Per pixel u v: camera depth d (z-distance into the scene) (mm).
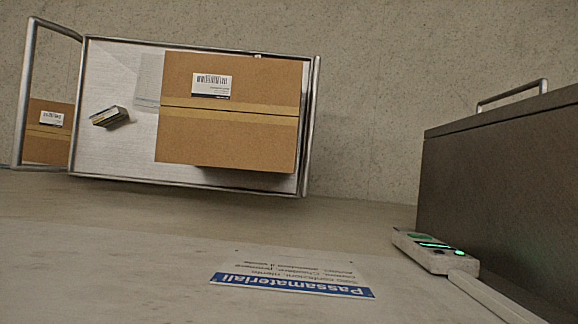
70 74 1908
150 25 1918
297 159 1047
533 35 1924
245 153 756
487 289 403
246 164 756
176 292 339
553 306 401
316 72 994
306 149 989
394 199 1894
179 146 756
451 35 1922
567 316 373
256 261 465
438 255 489
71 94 1905
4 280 330
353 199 1876
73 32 999
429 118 1908
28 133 1313
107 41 1054
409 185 1897
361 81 1913
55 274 356
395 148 1903
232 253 494
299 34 1919
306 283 395
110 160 1044
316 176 1897
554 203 423
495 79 1916
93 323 264
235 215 885
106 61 1053
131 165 1044
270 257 493
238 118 758
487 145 585
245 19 1921
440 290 431
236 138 757
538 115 467
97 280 350
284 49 1916
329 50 1917
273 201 1352
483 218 575
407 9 1926
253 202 1240
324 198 1781
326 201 1607
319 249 593
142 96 1049
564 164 413
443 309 367
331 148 1901
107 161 1044
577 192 391
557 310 389
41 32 1914
